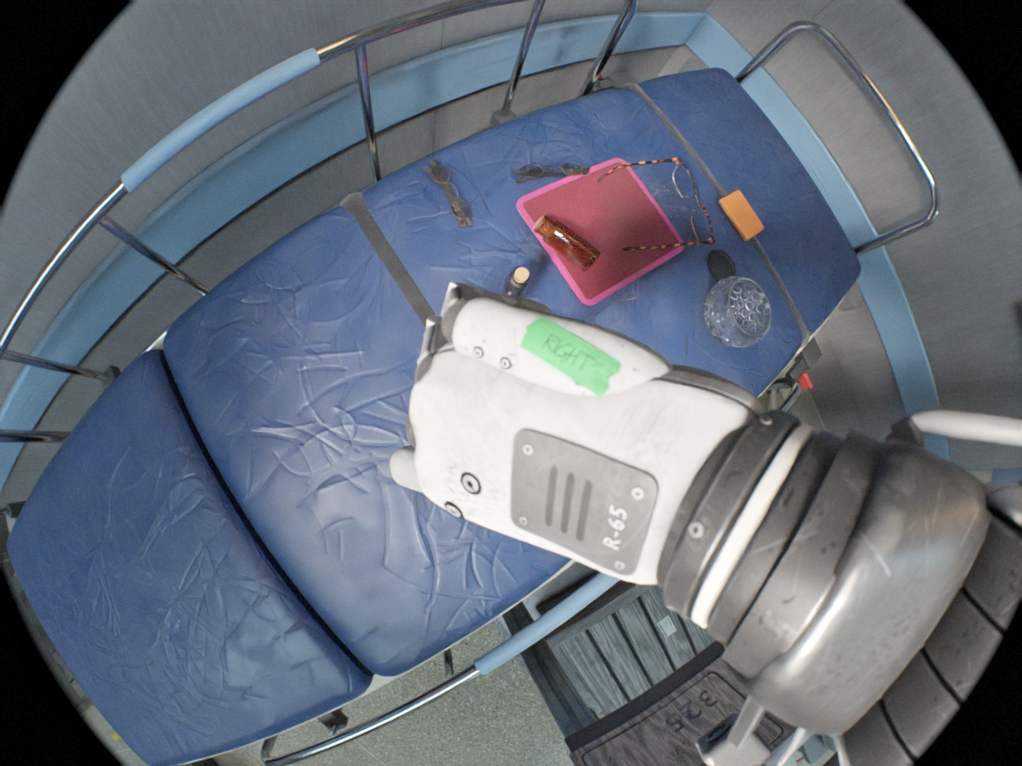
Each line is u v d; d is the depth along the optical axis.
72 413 0.583
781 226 0.631
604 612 0.718
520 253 0.525
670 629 0.852
